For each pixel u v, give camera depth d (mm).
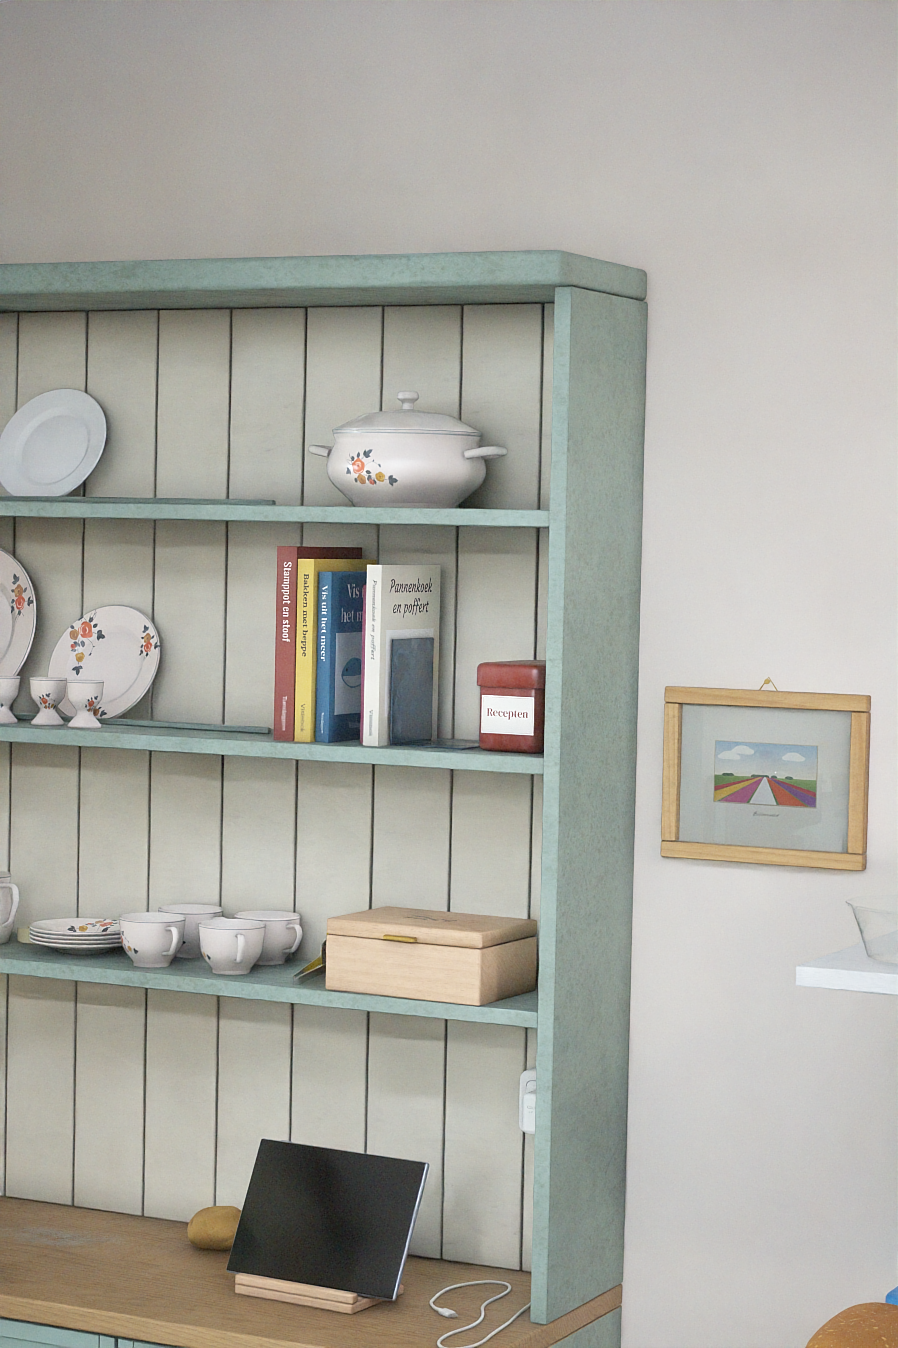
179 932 3753
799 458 3545
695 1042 3628
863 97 3495
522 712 3513
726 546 3590
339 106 3807
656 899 3645
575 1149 3526
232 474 3872
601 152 3647
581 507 3465
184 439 3903
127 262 3648
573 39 3659
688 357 3604
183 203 3916
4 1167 4071
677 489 3616
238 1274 3581
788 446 3551
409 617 3642
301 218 3837
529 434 3680
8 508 3777
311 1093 3848
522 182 3696
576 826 3490
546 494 3672
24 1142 4052
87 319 3969
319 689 3625
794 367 3544
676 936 3635
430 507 3582
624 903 3631
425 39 3749
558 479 3429
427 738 3686
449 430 3558
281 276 3550
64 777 4004
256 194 3866
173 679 3922
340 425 3614
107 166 3967
